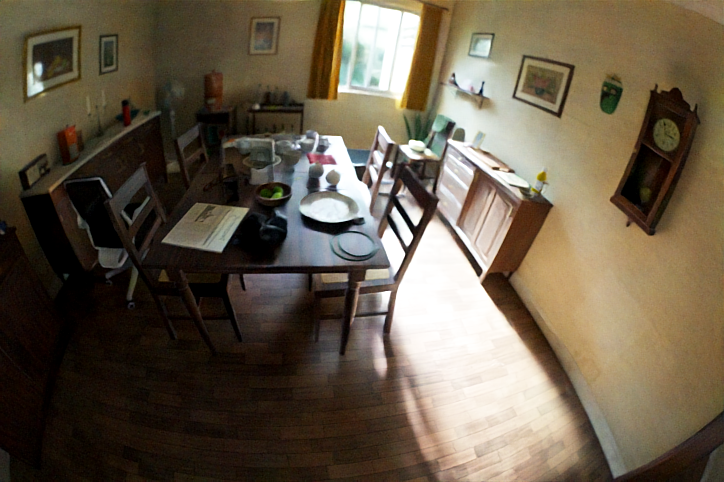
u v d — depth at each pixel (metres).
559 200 1.619
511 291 2.060
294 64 2.842
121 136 1.577
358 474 0.941
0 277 0.424
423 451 1.054
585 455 0.927
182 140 1.381
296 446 1.008
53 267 1.131
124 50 1.599
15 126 0.539
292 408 1.158
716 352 0.375
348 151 2.971
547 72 1.503
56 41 0.608
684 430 0.403
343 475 0.929
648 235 0.927
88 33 0.945
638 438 0.706
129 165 1.801
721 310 0.400
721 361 0.323
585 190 1.382
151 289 1.034
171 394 1.039
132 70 1.890
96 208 1.038
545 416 1.190
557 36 1.294
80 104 1.237
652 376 0.773
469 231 2.250
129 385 0.980
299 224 1.059
